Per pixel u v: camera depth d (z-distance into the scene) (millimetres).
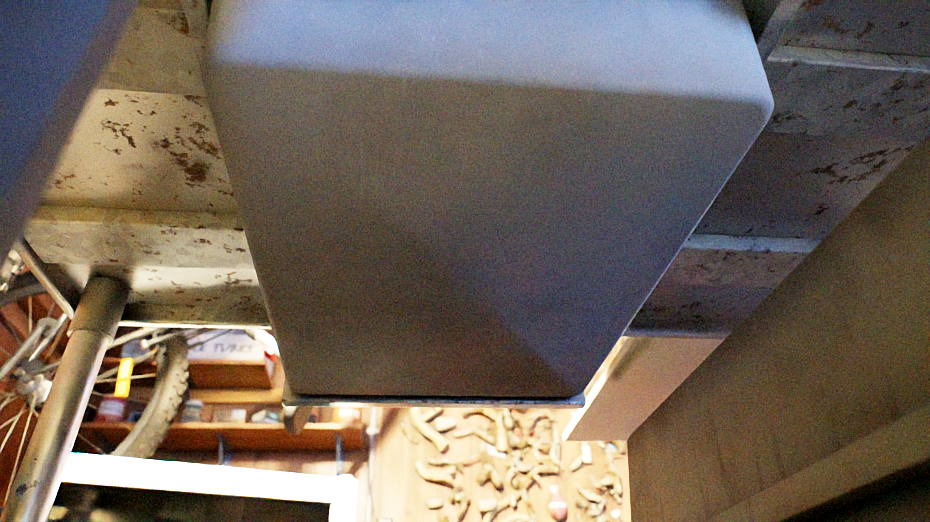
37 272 694
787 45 517
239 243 674
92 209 647
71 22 177
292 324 589
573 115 387
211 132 571
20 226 150
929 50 526
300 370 672
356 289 543
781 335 443
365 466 2487
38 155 154
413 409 2599
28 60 165
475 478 2510
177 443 2374
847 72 515
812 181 659
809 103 541
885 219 356
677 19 413
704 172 435
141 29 457
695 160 425
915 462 292
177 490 910
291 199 442
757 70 395
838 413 373
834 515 373
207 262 701
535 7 401
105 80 493
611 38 393
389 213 459
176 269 748
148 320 796
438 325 601
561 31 391
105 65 192
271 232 472
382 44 365
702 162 427
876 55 522
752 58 401
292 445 2441
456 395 744
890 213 352
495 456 2574
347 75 356
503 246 499
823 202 689
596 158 420
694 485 543
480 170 425
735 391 495
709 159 425
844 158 632
